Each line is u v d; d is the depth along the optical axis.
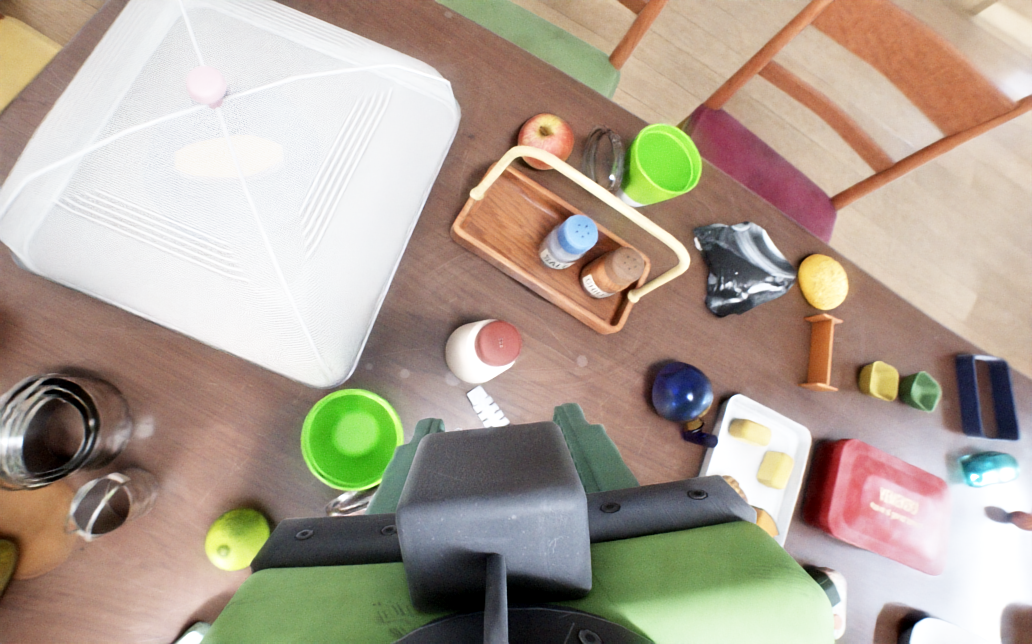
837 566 0.571
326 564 0.100
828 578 0.532
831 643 0.073
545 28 0.946
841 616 0.523
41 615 0.386
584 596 0.080
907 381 0.633
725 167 0.980
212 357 0.455
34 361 0.417
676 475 0.542
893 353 0.653
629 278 0.476
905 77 0.806
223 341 0.415
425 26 0.572
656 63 1.594
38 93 0.458
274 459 0.452
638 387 0.550
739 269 0.578
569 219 0.474
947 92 0.785
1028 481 0.670
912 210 1.776
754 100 1.672
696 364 0.573
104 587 0.399
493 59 0.584
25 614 0.384
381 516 0.116
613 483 0.141
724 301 0.582
